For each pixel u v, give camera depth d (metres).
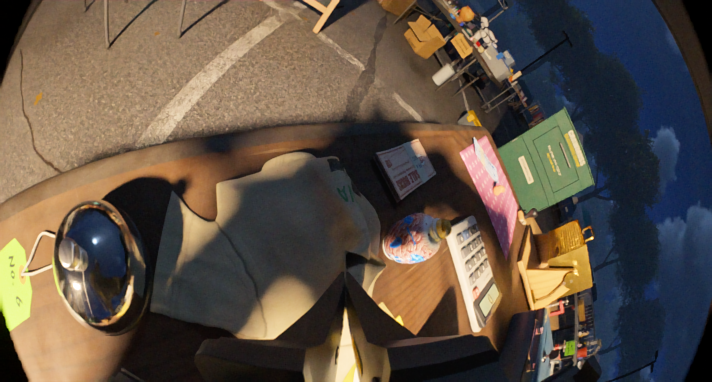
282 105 1.180
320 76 1.460
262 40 1.257
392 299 0.231
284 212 0.169
